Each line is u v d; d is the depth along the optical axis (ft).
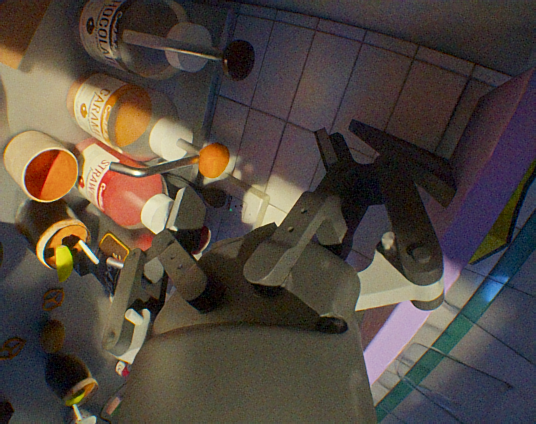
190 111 1.849
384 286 0.290
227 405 0.177
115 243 1.502
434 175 0.769
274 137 1.714
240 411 0.174
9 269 1.421
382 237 0.302
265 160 1.786
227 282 0.365
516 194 0.645
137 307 0.437
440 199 0.728
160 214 1.308
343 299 0.283
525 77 0.475
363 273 0.312
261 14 1.544
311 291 0.302
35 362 1.835
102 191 1.311
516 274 1.236
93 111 1.193
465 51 1.016
